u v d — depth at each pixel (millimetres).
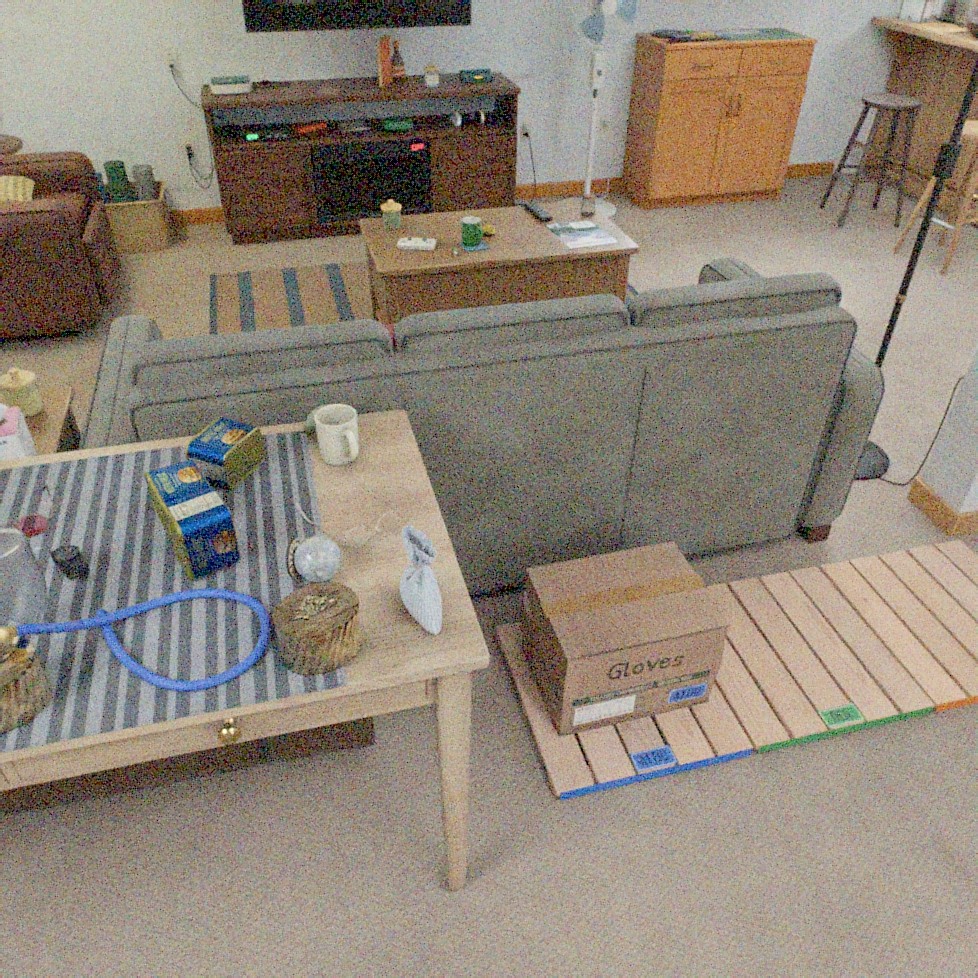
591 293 3426
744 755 1957
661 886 1722
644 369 1978
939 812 1861
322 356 1828
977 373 2429
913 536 2617
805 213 4977
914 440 3048
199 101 4397
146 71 4256
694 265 4332
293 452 1656
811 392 2161
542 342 1933
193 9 4148
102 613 1283
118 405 2036
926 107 5029
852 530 2638
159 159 4515
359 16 4029
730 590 2418
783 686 2092
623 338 1952
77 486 1562
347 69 4484
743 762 1959
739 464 2246
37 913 1668
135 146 4448
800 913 1680
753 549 2562
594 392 1977
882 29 5096
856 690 2084
